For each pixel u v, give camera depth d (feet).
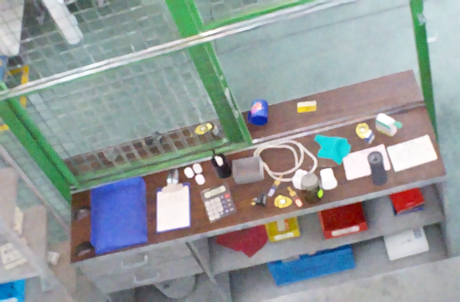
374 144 11.863
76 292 13.411
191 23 10.421
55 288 12.805
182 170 12.580
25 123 11.709
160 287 13.920
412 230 13.699
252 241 13.106
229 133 12.352
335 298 4.298
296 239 12.905
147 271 12.610
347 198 11.456
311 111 12.551
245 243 13.122
